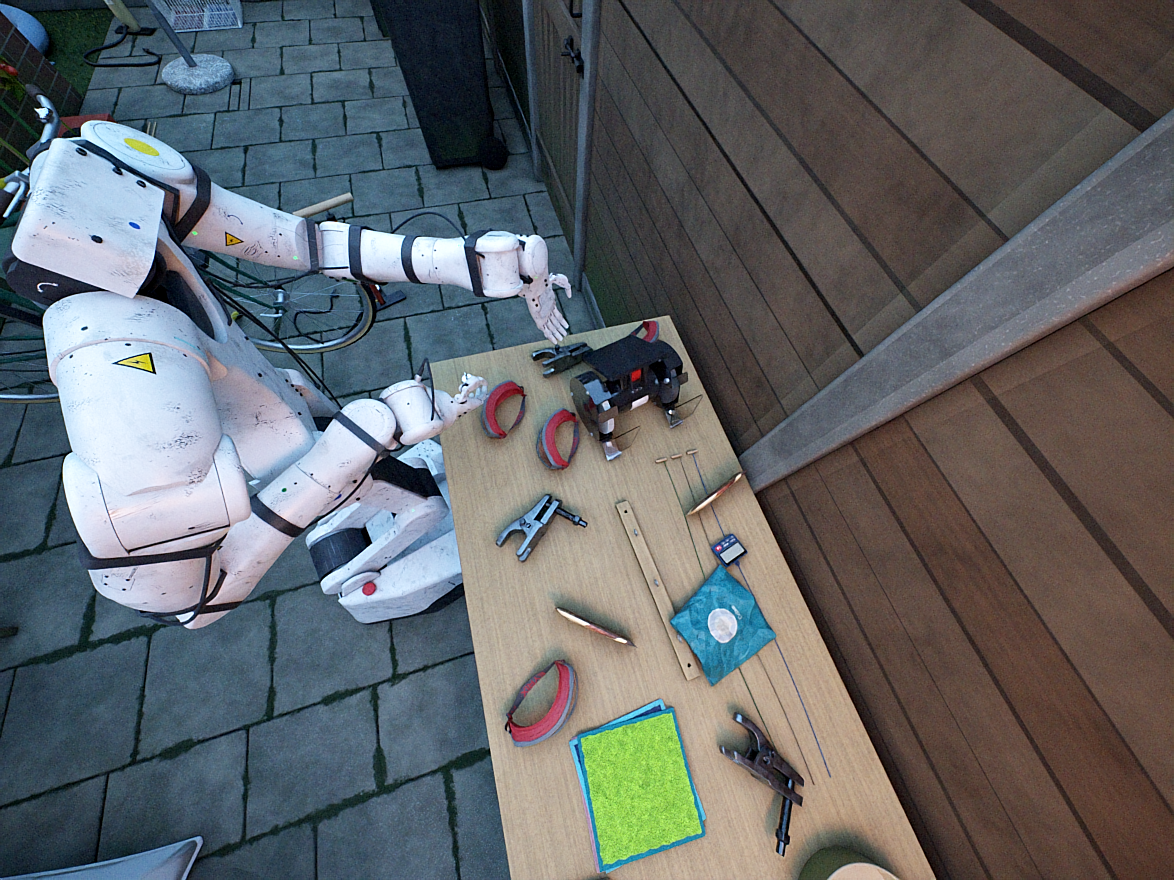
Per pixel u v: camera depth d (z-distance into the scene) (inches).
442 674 58.47
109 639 57.78
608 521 36.13
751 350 35.00
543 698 30.26
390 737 55.07
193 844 48.41
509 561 34.20
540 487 37.07
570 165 75.30
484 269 26.48
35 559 61.54
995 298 16.34
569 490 37.12
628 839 26.94
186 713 54.82
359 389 76.93
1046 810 20.41
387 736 55.10
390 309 85.26
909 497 23.62
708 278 38.85
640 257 53.73
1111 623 16.21
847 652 32.39
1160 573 14.56
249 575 20.81
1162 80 12.05
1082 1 13.14
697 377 43.18
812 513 32.40
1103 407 14.94
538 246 27.98
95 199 12.87
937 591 23.34
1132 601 15.45
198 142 103.84
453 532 52.47
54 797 50.52
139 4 129.18
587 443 39.19
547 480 37.39
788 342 30.30
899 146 19.53
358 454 22.96
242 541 20.31
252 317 23.29
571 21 55.83
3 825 49.21
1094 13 12.96
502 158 103.78
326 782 52.70
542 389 41.42
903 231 20.31
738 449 41.19
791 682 31.69
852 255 23.39
